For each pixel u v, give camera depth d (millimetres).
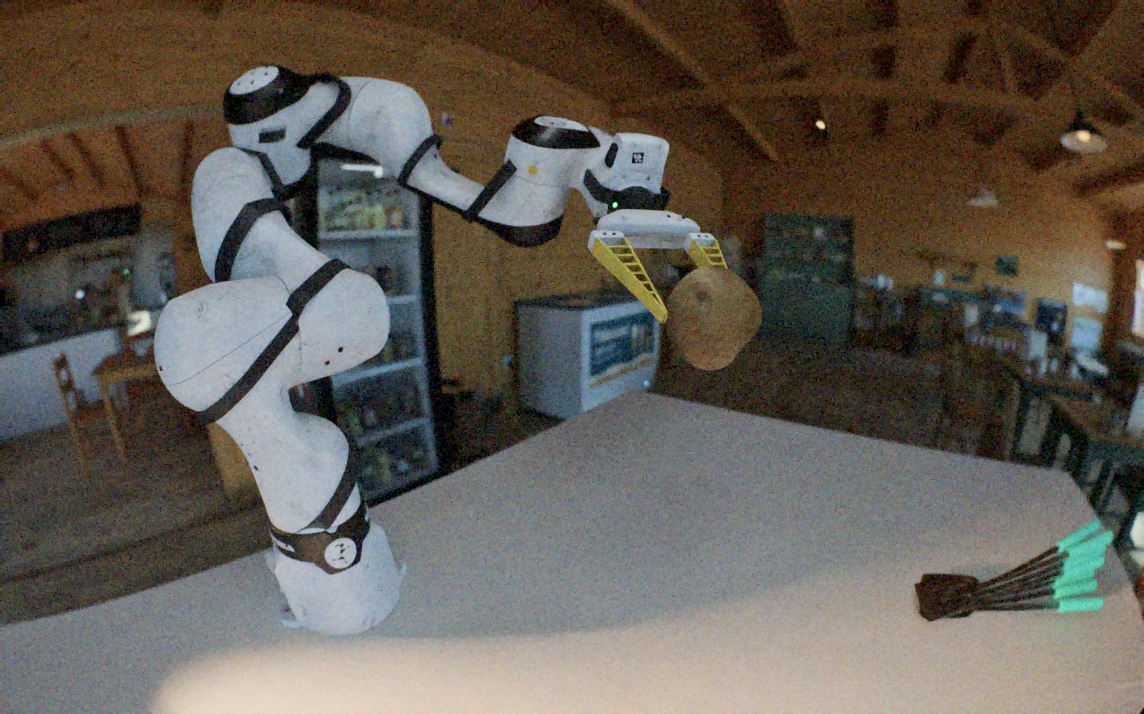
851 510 561
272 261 350
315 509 338
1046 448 1028
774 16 2285
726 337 331
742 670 317
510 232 544
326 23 1597
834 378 3970
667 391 3750
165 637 249
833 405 3210
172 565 1147
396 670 321
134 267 4118
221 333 254
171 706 167
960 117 3483
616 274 398
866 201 5134
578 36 2514
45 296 2612
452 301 2673
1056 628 159
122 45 746
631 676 329
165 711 157
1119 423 533
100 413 1628
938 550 409
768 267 6302
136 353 1875
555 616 418
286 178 472
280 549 338
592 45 2658
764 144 5079
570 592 457
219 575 387
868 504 567
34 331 2426
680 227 448
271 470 313
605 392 3067
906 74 2903
